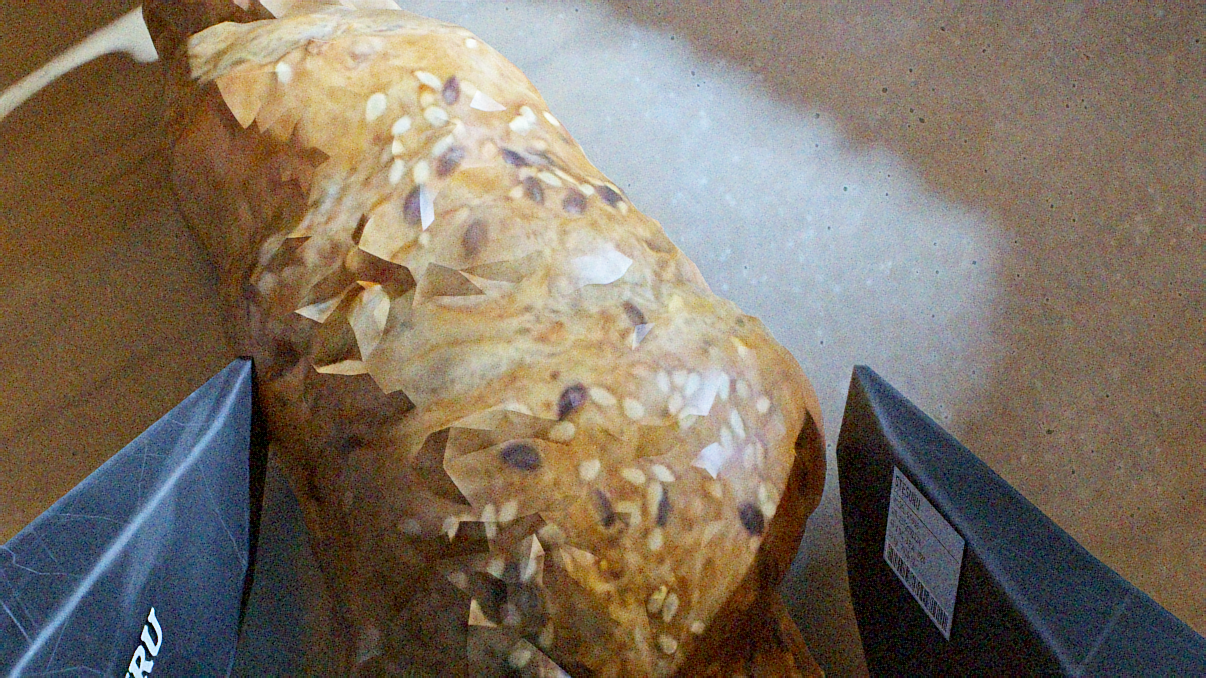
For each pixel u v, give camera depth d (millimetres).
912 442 107
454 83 118
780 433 117
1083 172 155
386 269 114
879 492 112
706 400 111
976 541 94
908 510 105
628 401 108
